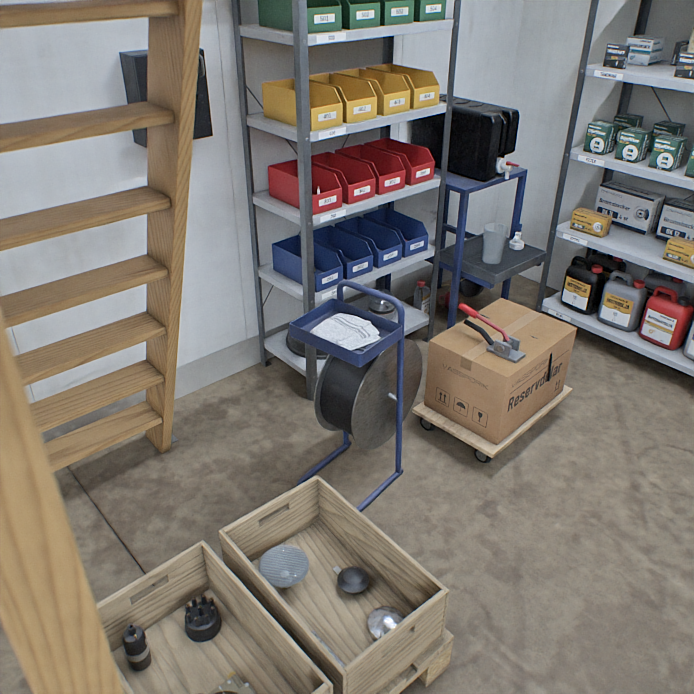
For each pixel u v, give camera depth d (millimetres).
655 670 1868
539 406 2665
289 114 2423
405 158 2792
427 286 3862
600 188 3237
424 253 3052
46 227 1558
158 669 1706
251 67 2524
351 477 2530
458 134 2975
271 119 2512
